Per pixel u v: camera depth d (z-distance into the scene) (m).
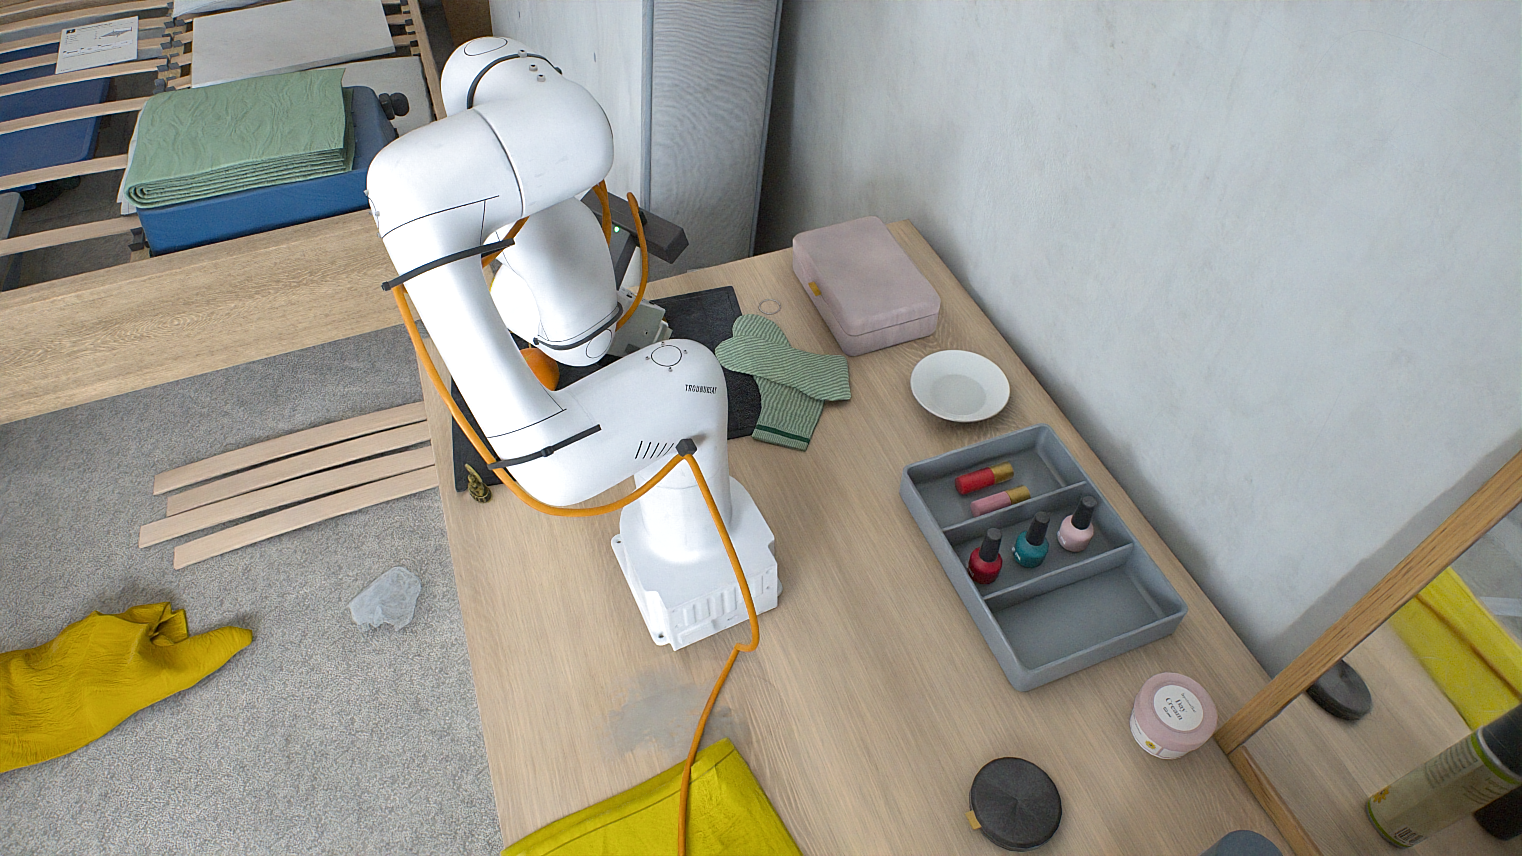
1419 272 0.580
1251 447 0.768
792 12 1.474
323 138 1.719
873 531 0.905
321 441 1.945
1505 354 0.541
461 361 0.602
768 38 1.366
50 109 2.615
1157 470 0.900
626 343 0.954
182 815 1.454
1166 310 0.823
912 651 0.819
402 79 2.396
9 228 2.234
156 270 1.641
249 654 1.642
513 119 0.603
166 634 1.663
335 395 2.064
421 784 1.486
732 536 0.810
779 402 1.011
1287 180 0.658
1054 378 1.034
